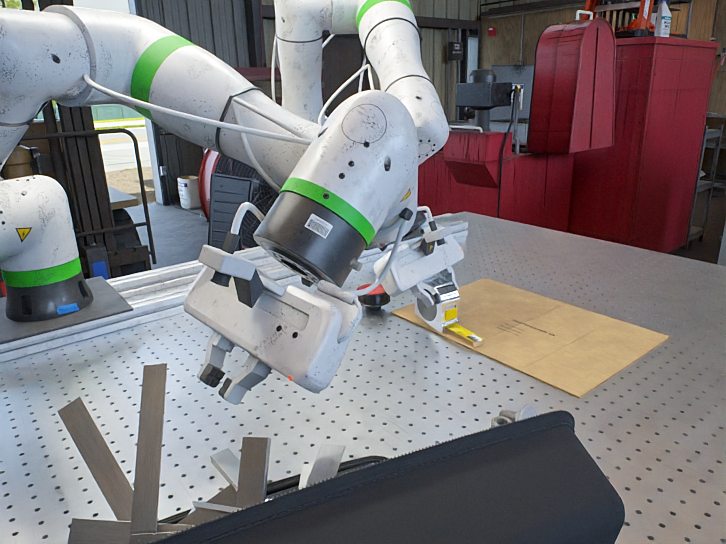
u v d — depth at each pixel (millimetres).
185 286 1270
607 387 801
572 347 918
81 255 2844
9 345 928
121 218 3223
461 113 9732
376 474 244
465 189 3423
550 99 3154
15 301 977
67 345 986
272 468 651
